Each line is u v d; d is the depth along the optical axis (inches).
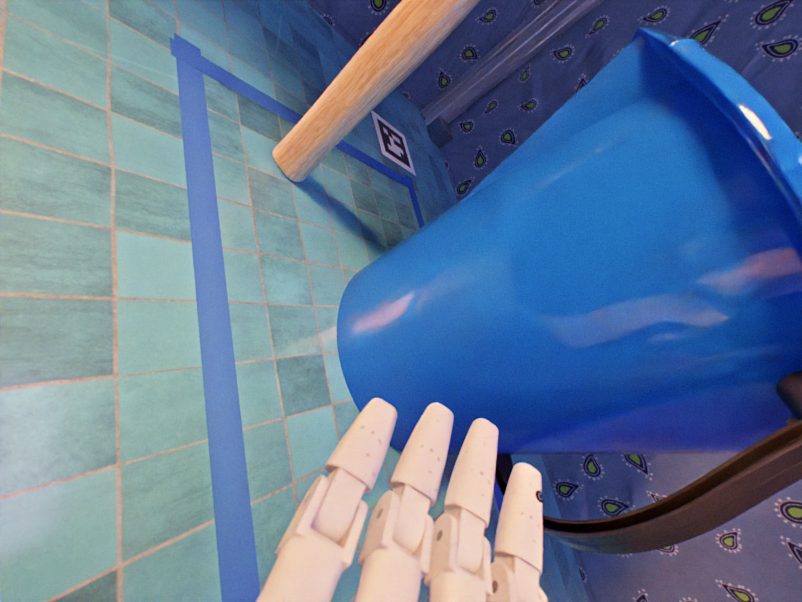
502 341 6.82
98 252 6.45
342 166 14.42
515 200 7.12
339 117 9.57
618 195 5.51
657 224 5.08
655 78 5.88
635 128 5.71
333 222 12.55
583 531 6.65
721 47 16.34
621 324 5.49
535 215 6.56
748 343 4.68
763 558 14.71
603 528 6.18
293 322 9.50
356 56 8.64
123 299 6.50
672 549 16.65
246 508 6.91
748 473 4.41
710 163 4.73
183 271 7.59
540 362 6.46
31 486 4.83
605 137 6.12
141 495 5.72
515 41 21.85
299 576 2.35
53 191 6.23
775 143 3.92
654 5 18.14
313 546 2.54
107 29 8.18
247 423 7.53
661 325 5.18
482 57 22.95
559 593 16.36
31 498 4.80
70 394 5.47
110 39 8.15
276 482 7.57
